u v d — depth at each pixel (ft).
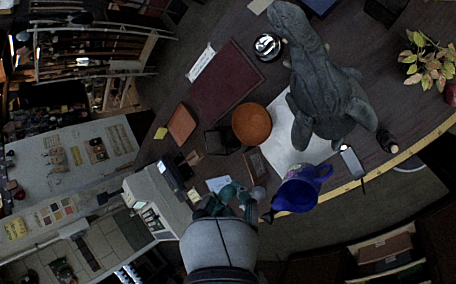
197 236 0.381
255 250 0.401
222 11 4.631
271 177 1.675
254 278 0.308
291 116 1.420
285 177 1.265
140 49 5.728
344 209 4.018
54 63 6.767
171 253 12.860
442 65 0.469
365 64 0.979
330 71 0.606
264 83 1.483
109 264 4.055
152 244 5.640
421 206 2.609
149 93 7.832
